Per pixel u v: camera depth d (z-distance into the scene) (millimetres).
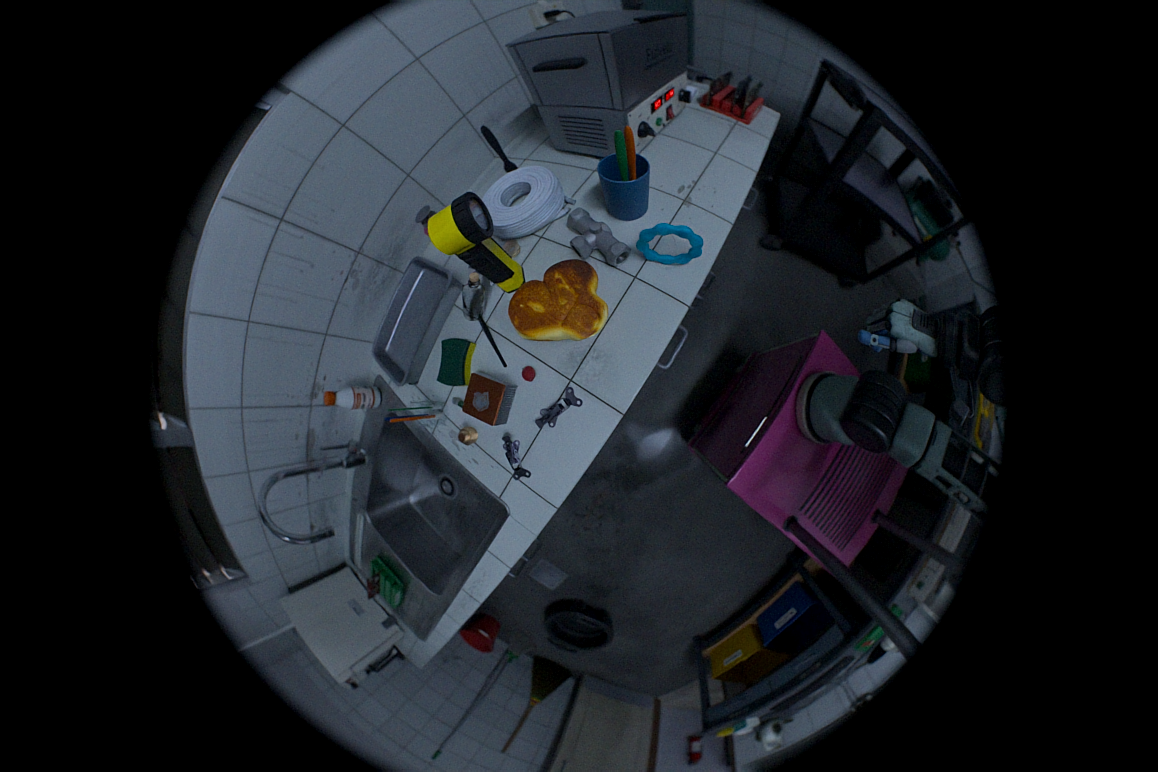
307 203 171
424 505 705
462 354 406
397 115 186
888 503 332
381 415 502
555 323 335
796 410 463
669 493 1126
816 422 397
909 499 450
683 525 1101
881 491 351
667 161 345
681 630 1052
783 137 750
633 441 1176
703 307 1098
